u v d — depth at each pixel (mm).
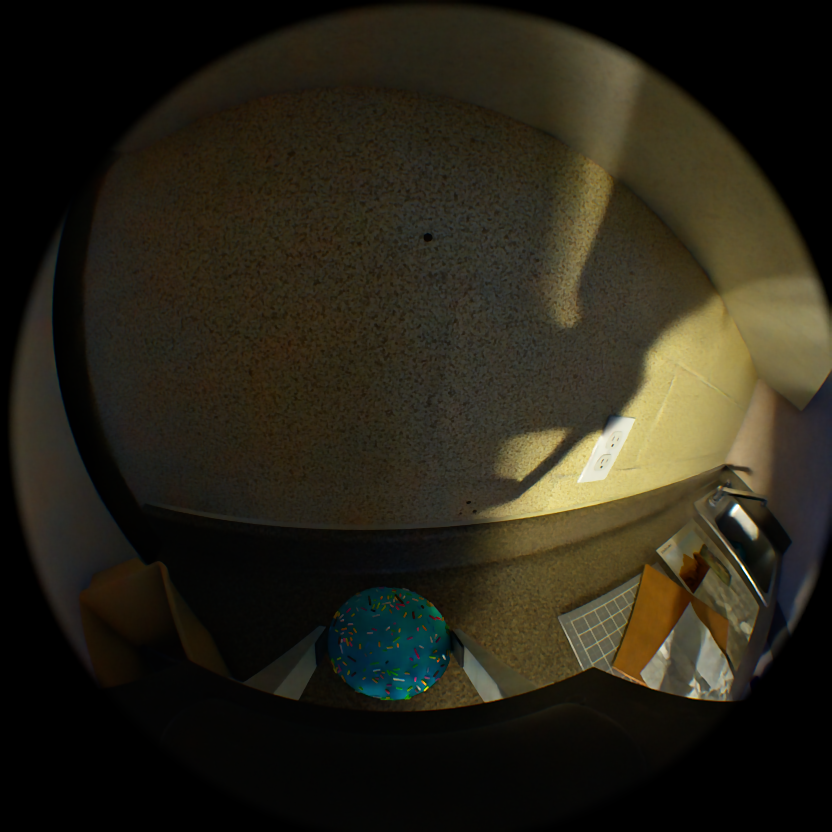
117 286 98
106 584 69
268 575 275
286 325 178
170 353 156
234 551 263
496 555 364
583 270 196
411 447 257
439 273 182
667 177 86
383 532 298
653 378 284
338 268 166
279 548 271
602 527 422
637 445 349
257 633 200
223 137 71
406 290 185
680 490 501
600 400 279
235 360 179
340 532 286
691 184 69
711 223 95
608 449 322
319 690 165
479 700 178
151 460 196
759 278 87
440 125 114
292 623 228
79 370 105
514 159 136
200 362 170
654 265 198
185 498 232
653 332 245
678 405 333
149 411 172
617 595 295
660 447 378
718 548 346
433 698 179
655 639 200
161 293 128
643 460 379
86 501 101
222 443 211
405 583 314
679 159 52
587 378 259
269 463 234
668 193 108
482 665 91
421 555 322
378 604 141
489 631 261
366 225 153
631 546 393
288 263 155
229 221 122
